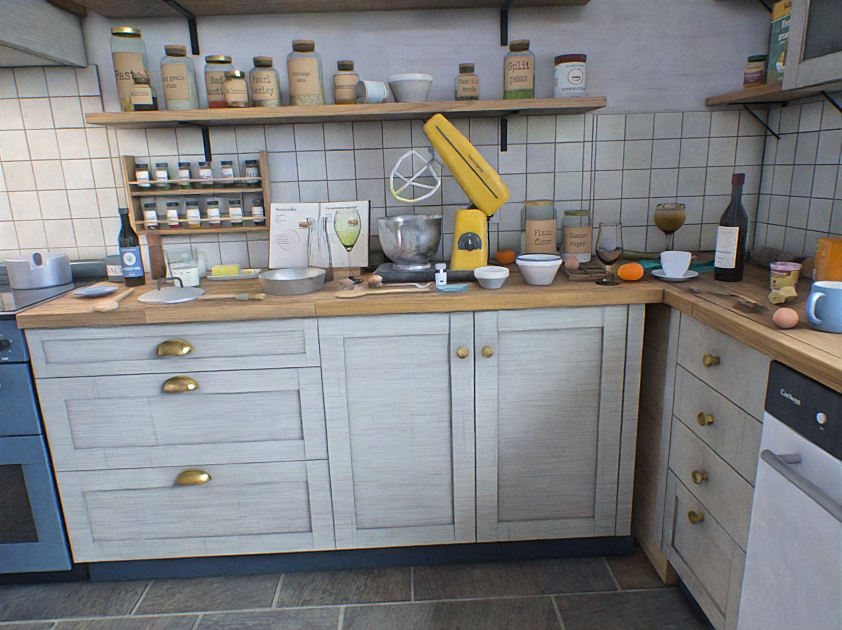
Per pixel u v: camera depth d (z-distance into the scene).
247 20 1.943
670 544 1.660
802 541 1.074
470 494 1.749
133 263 1.855
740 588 1.309
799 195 1.917
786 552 1.122
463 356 1.603
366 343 1.626
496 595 1.739
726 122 2.068
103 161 2.032
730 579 1.349
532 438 1.717
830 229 1.784
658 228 2.156
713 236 2.170
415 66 1.997
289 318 1.592
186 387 1.609
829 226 1.790
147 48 1.955
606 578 1.792
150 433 1.673
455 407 1.675
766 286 1.571
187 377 1.623
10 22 1.574
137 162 2.037
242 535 1.761
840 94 1.736
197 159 2.041
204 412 1.662
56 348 1.600
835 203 1.759
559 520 1.782
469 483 1.739
